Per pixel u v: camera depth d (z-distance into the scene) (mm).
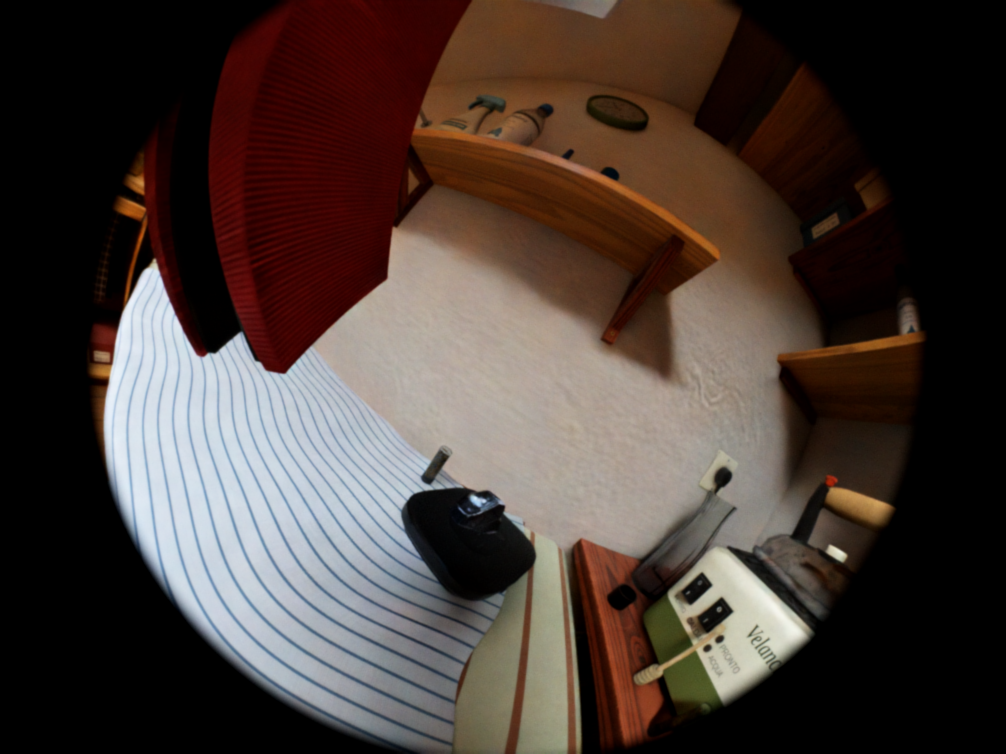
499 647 83
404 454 299
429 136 280
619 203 244
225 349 164
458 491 232
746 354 325
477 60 413
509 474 365
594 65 364
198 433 71
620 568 263
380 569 116
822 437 204
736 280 341
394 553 140
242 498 75
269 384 203
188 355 97
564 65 397
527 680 50
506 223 411
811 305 289
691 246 222
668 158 386
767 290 325
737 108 201
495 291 399
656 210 220
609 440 351
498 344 389
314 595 58
